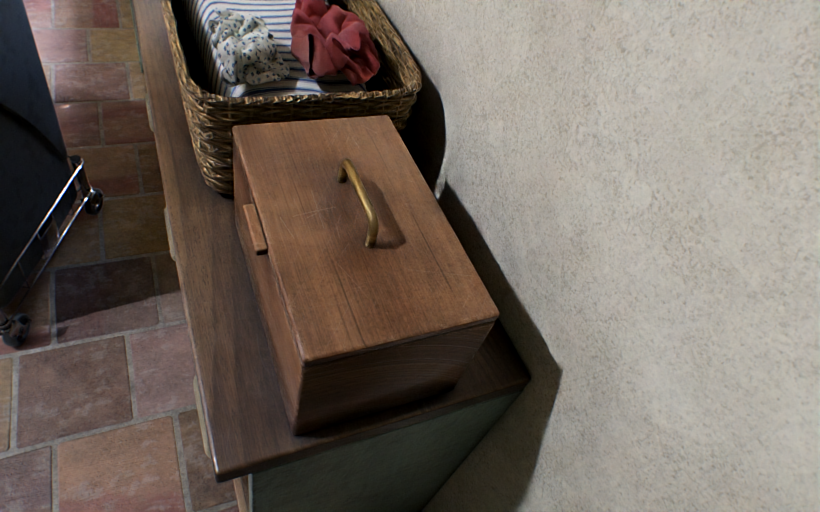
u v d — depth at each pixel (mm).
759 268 374
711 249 405
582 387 568
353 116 670
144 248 1605
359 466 657
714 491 437
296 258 487
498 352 658
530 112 574
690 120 404
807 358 354
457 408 621
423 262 516
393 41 761
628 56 446
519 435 697
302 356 428
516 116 597
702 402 434
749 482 407
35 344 1353
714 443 429
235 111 608
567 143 530
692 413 444
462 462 861
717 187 393
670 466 475
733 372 404
